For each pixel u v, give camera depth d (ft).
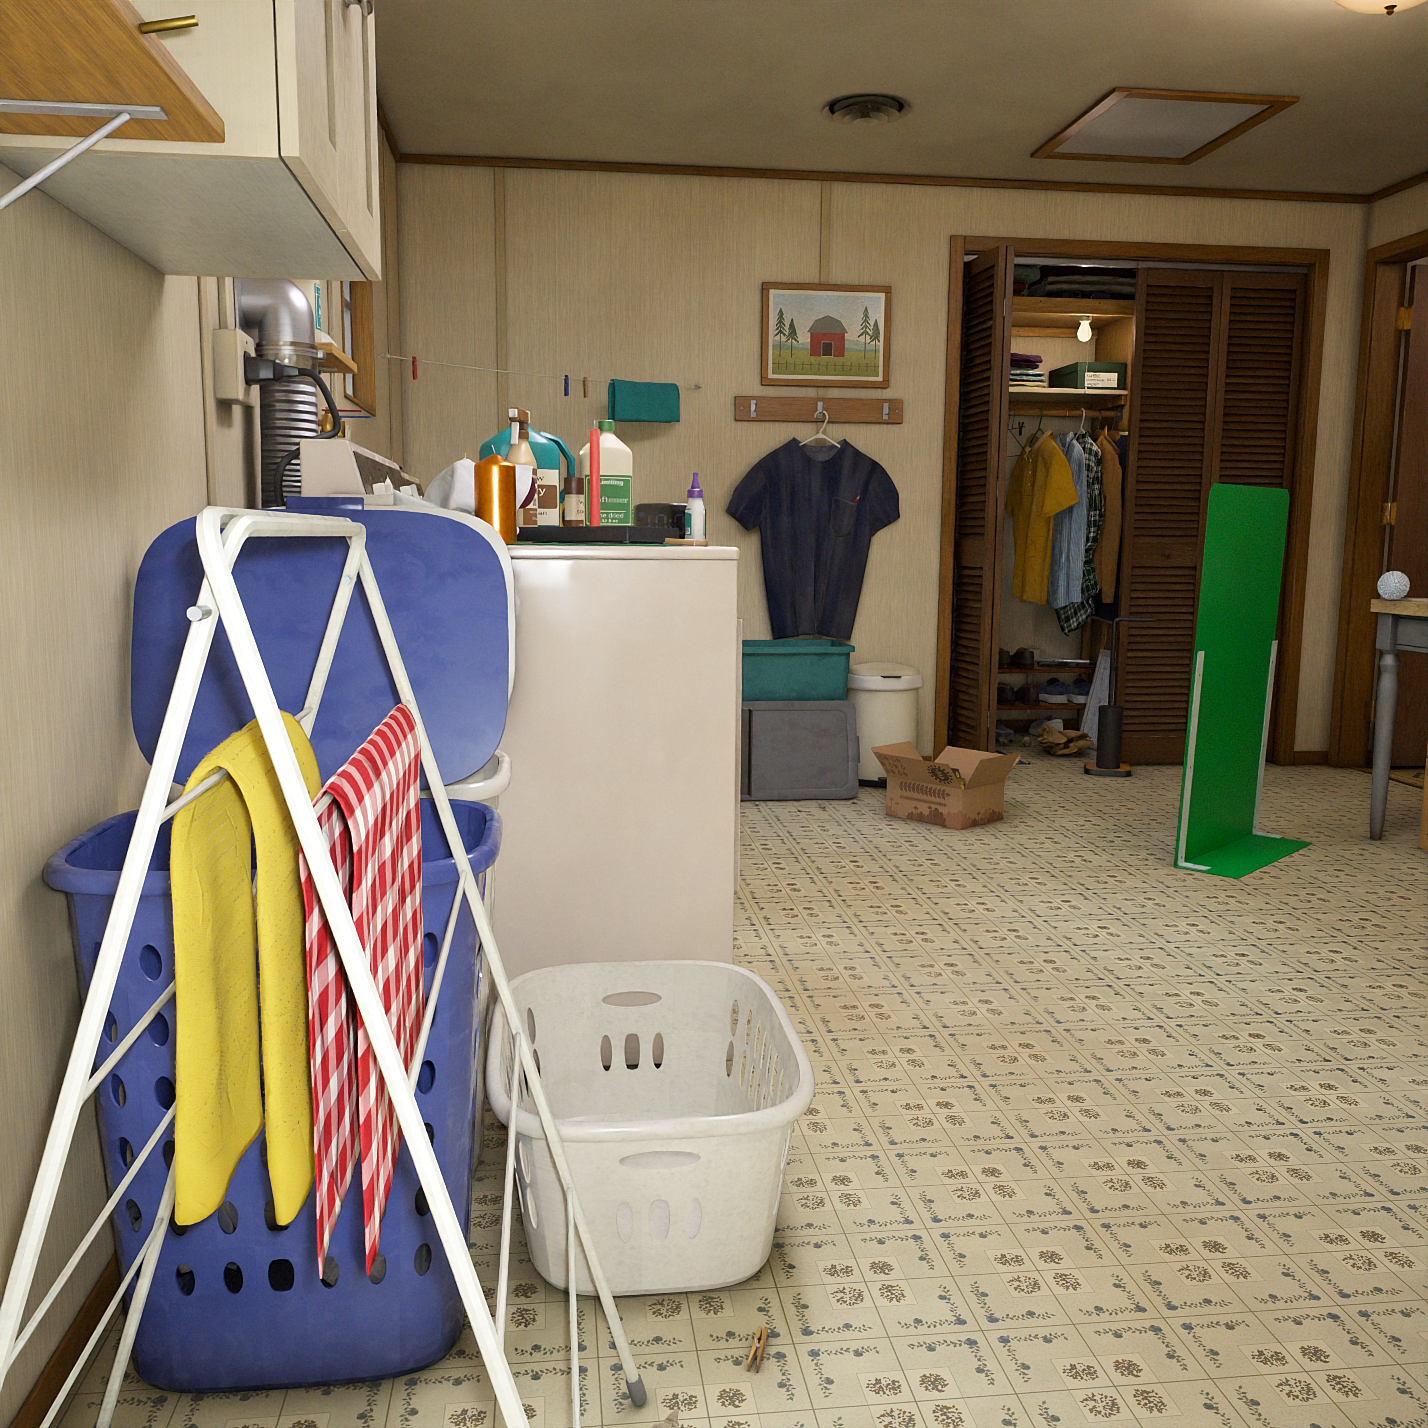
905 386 16.315
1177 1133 6.687
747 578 16.412
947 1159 6.388
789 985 8.851
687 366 15.949
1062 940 9.890
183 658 2.349
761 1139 5.121
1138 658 17.377
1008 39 11.555
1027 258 16.398
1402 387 16.799
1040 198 16.191
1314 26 11.210
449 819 4.180
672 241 15.717
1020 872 11.897
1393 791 15.894
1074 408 19.902
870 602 16.653
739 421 16.122
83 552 4.893
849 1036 7.954
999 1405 4.578
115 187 4.460
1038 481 18.672
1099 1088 7.228
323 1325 4.583
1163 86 12.722
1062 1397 4.623
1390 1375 4.759
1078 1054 7.703
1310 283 16.818
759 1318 5.077
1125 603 17.202
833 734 15.216
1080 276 18.258
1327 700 17.630
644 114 13.687
